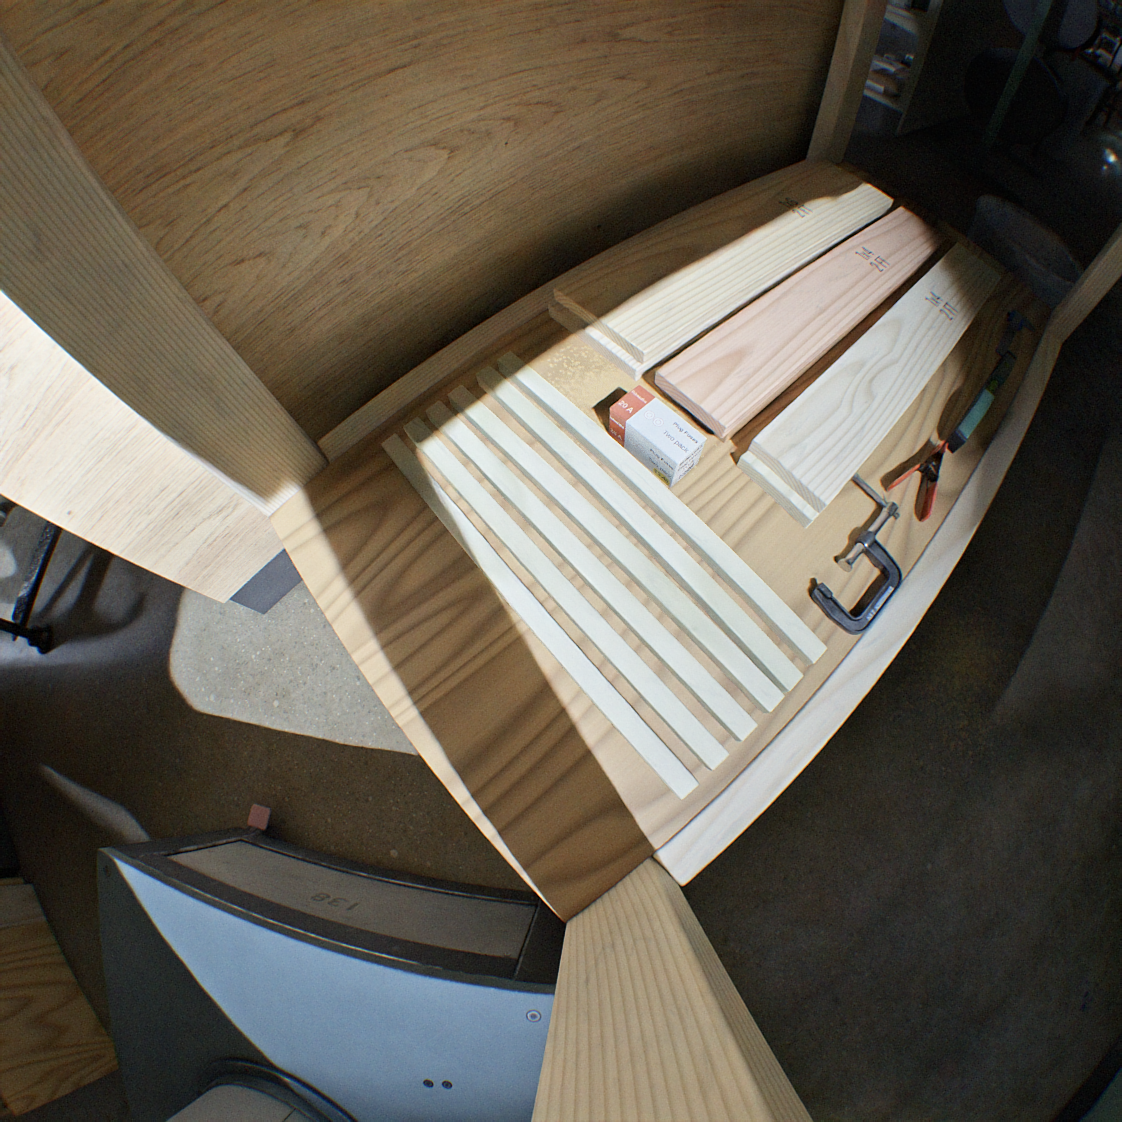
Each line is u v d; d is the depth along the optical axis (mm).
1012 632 584
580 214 536
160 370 280
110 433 330
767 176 635
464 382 508
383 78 269
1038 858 453
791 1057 411
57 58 97
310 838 573
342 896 395
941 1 585
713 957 192
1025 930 413
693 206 651
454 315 542
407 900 419
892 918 470
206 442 356
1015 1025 345
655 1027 132
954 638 594
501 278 544
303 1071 231
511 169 424
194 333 282
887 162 1066
